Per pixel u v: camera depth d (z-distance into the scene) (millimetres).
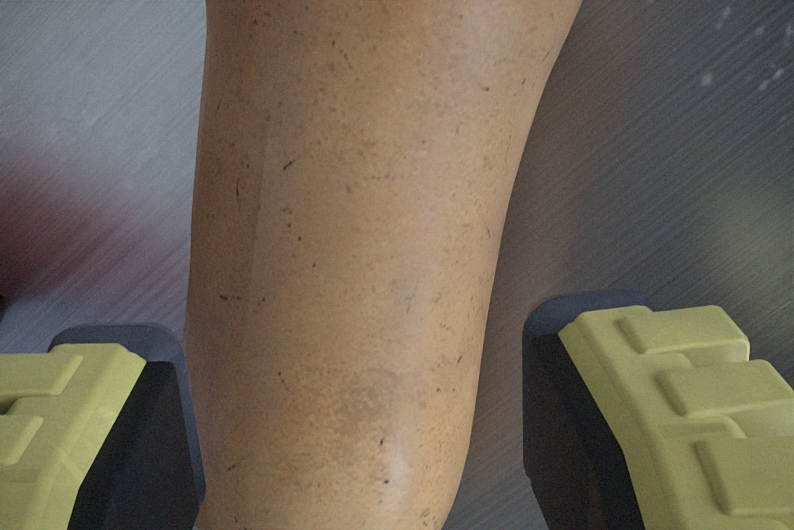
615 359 101
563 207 188
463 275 157
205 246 161
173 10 204
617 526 83
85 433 96
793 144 176
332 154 146
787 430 94
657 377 98
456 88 144
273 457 157
